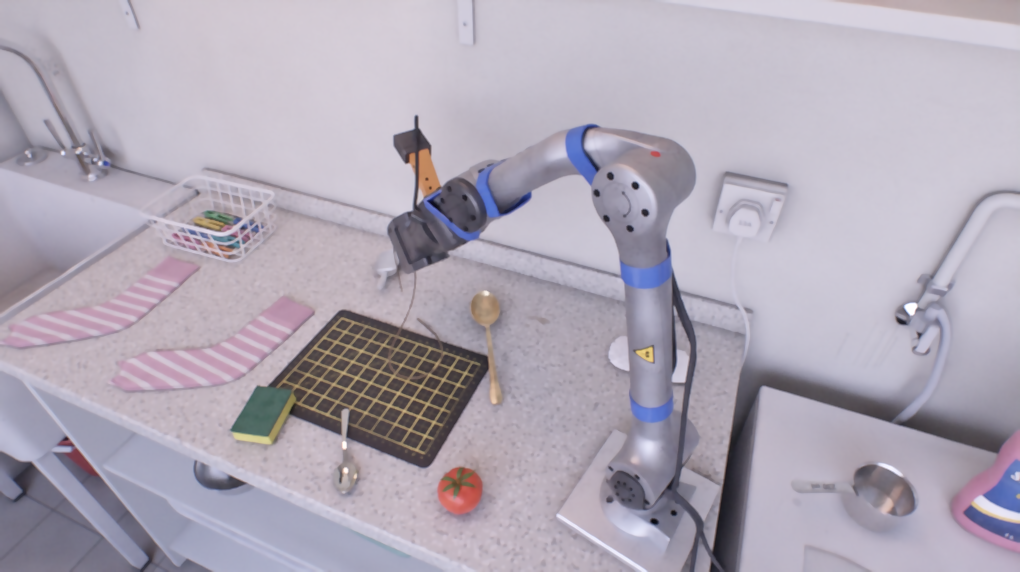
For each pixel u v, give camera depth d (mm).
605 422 868
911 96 712
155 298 1048
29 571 1519
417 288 1090
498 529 741
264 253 1161
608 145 517
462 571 711
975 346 876
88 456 1203
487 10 851
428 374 927
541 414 877
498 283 1104
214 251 1145
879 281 872
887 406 1003
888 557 750
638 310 558
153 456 1255
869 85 722
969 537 771
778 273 929
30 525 1613
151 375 914
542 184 582
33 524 1616
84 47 1230
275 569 1445
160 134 1309
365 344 975
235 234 1185
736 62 765
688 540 720
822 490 766
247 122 1180
